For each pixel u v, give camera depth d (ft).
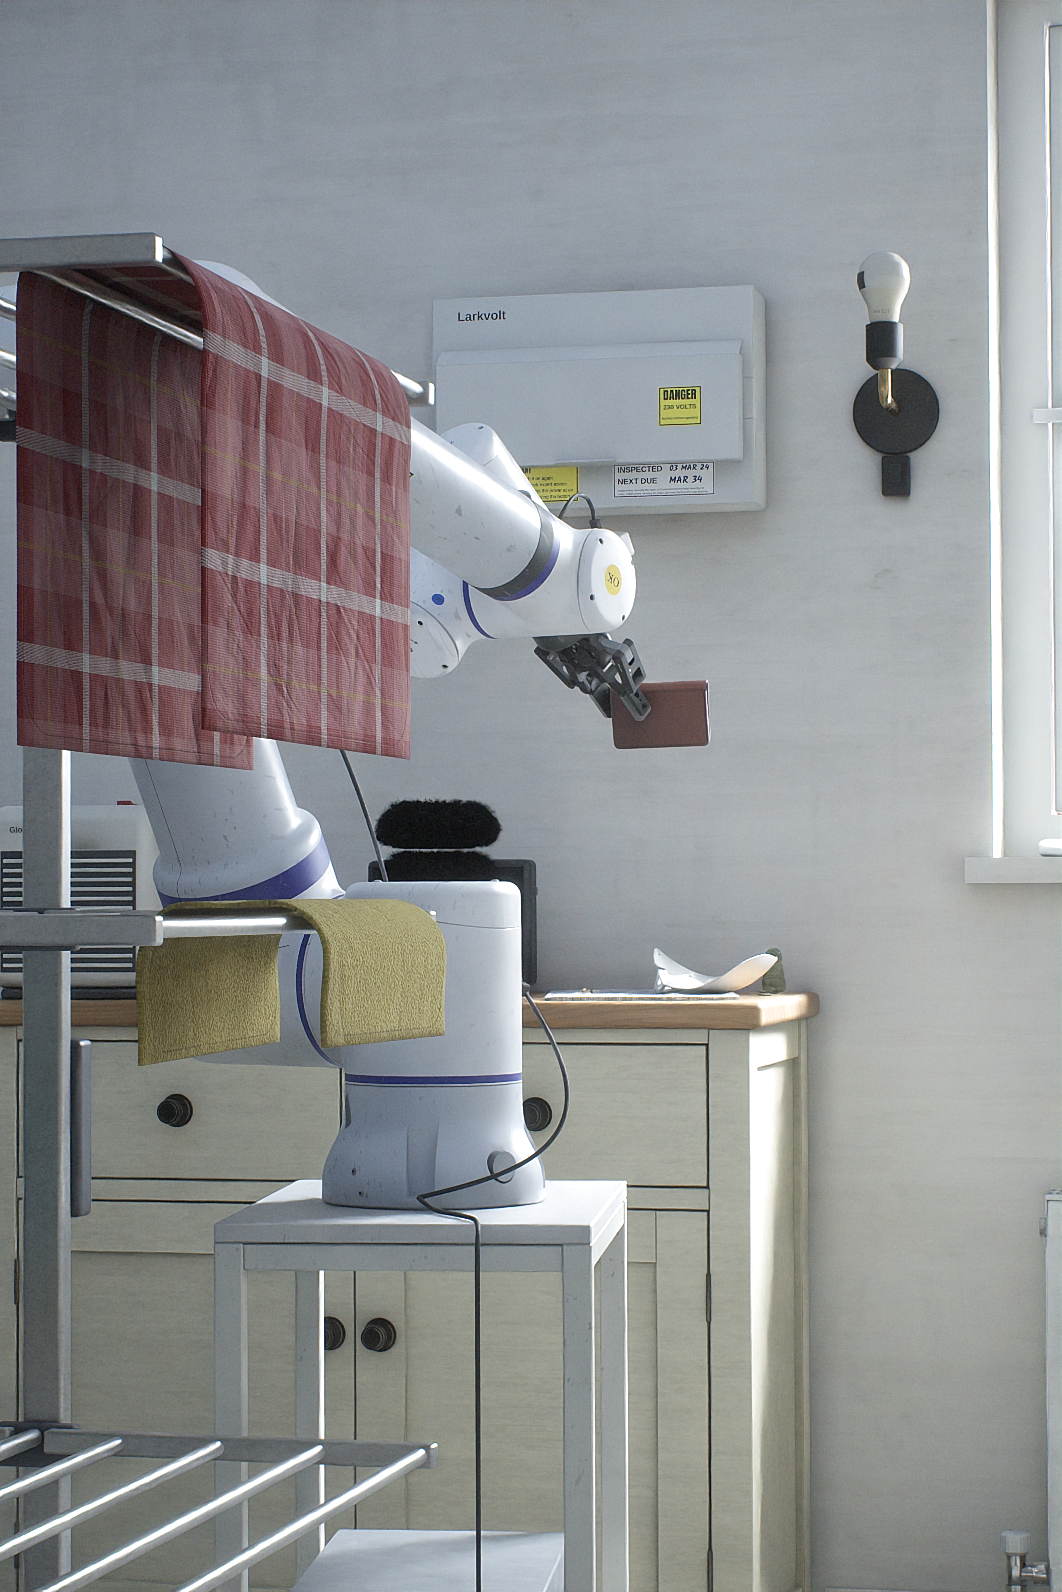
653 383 13.046
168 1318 12.497
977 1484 13.026
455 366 13.229
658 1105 12.070
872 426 13.181
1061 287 13.508
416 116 13.691
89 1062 9.037
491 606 10.978
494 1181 9.918
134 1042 12.532
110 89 13.996
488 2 13.634
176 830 10.140
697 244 13.410
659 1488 12.032
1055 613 13.479
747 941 13.289
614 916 13.414
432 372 13.646
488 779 13.547
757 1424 12.054
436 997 8.401
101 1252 12.563
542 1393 12.165
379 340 13.701
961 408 13.153
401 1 13.718
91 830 12.621
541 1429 12.163
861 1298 13.148
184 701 7.854
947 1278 13.074
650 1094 12.078
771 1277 12.558
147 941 6.643
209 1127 12.453
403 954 8.103
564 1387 9.401
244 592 7.034
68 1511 7.671
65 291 7.125
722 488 13.067
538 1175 10.081
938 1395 13.070
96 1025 12.532
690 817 13.354
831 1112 13.194
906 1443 13.093
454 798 13.577
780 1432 12.708
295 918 7.566
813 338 13.294
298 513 7.396
